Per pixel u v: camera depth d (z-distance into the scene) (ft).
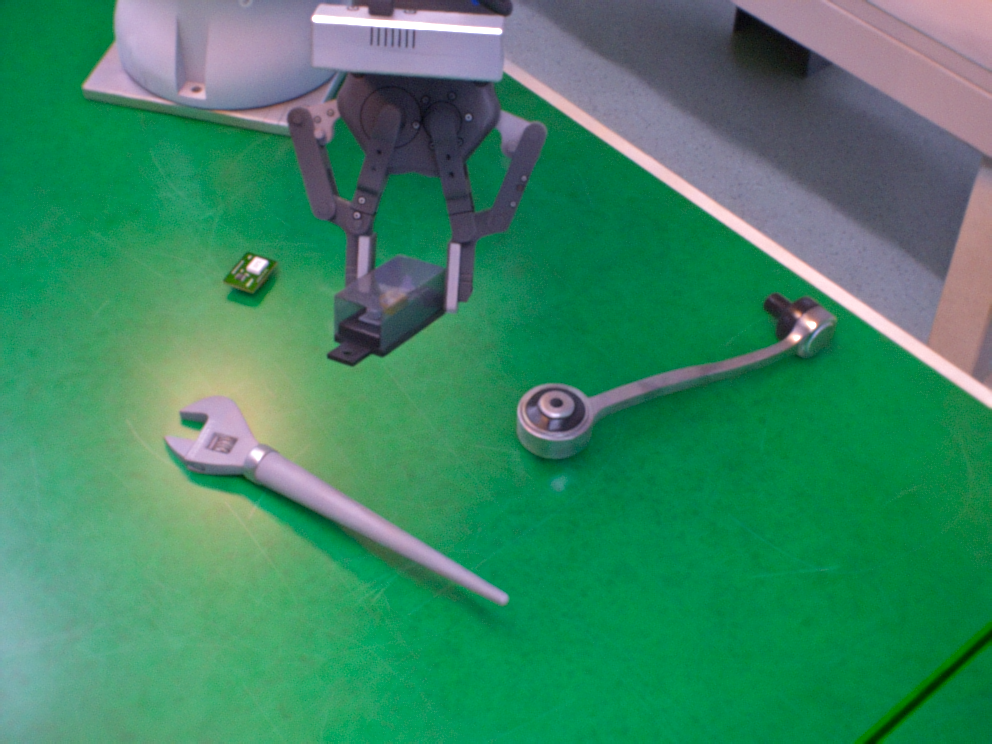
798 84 9.041
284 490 3.544
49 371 3.847
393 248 4.165
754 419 3.795
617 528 3.568
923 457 3.728
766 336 3.980
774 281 4.114
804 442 3.750
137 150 4.406
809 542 3.554
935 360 3.966
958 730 3.243
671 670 3.323
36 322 3.956
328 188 2.841
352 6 2.607
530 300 4.047
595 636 3.375
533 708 3.255
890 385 3.879
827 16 5.387
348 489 3.625
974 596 3.466
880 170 8.551
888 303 7.870
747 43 9.292
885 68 5.303
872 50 5.309
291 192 4.303
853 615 3.426
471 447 3.717
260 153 4.409
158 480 3.630
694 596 3.450
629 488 3.646
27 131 4.450
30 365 3.858
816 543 3.553
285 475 3.542
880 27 5.237
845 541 3.558
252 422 3.753
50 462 3.658
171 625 3.370
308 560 3.490
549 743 3.202
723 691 3.292
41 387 3.812
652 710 3.258
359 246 2.862
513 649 3.349
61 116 4.498
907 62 5.221
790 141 8.698
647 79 9.040
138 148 4.412
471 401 3.813
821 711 3.266
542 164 4.405
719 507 3.615
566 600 3.435
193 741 3.187
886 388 3.872
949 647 3.377
